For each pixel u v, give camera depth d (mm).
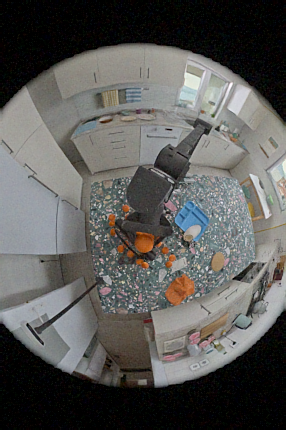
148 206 159
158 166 203
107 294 591
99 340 784
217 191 836
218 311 359
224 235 713
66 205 956
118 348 720
